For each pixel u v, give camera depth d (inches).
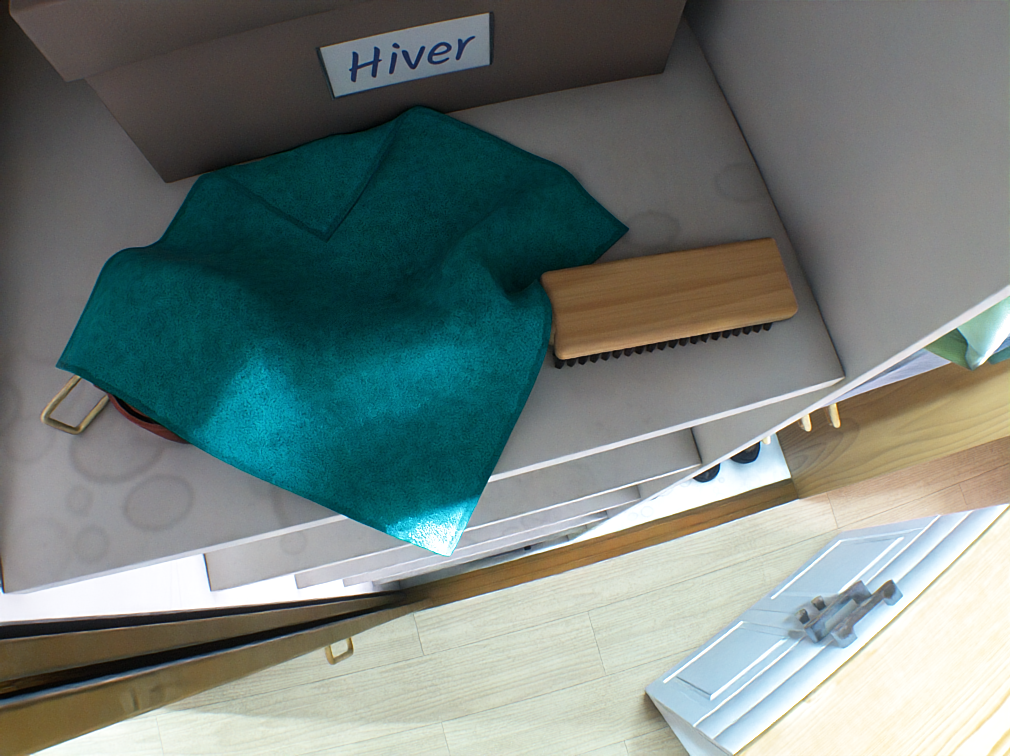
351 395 13.14
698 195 15.58
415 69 14.21
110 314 12.75
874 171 11.71
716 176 15.75
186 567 22.09
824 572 68.36
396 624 73.94
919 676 44.63
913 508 79.05
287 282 13.72
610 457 25.36
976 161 9.22
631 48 15.33
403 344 12.98
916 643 45.30
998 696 44.23
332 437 13.41
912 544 57.32
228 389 12.42
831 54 11.87
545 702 72.02
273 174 15.11
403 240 14.92
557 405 14.07
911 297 11.63
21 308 14.34
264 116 14.23
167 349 12.61
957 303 10.46
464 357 13.23
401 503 13.37
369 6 12.20
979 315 14.14
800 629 57.75
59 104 15.96
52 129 15.74
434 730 70.81
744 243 13.96
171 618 62.12
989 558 47.13
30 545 12.87
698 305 13.51
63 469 13.35
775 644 58.62
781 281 13.73
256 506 13.31
